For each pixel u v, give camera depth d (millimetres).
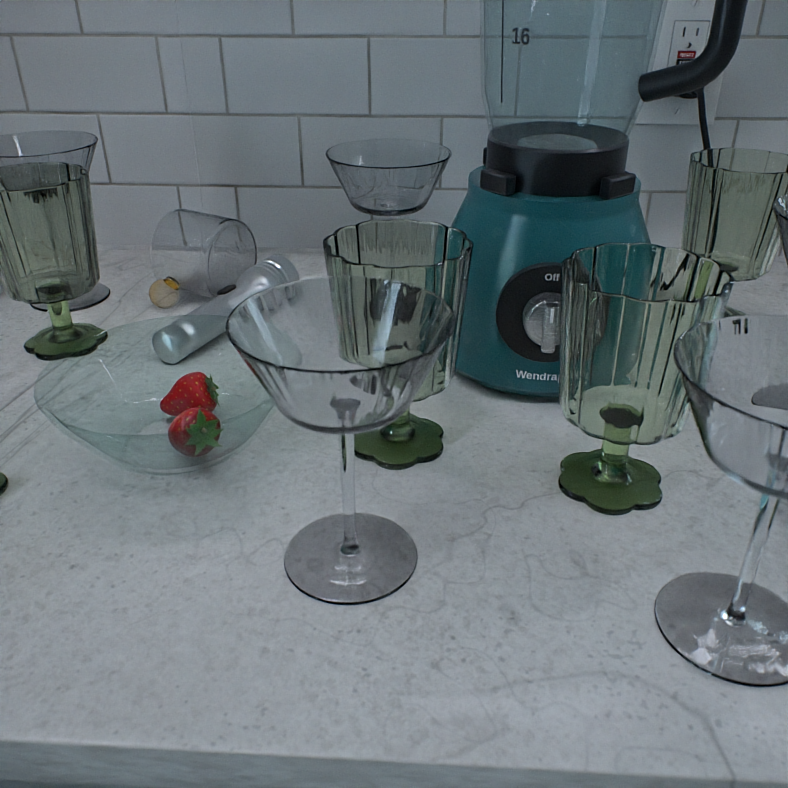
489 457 525
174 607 407
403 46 765
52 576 427
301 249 877
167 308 744
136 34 775
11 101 815
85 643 386
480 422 564
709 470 511
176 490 494
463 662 375
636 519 468
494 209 551
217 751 334
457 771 331
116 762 342
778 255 848
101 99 809
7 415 574
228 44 774
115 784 351
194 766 340
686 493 490
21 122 826
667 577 425
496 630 392
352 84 786
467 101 787
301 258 862
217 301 676
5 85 808
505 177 533
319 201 849
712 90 763
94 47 783
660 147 798
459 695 358
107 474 509
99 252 881
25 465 519
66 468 515
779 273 818
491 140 557
